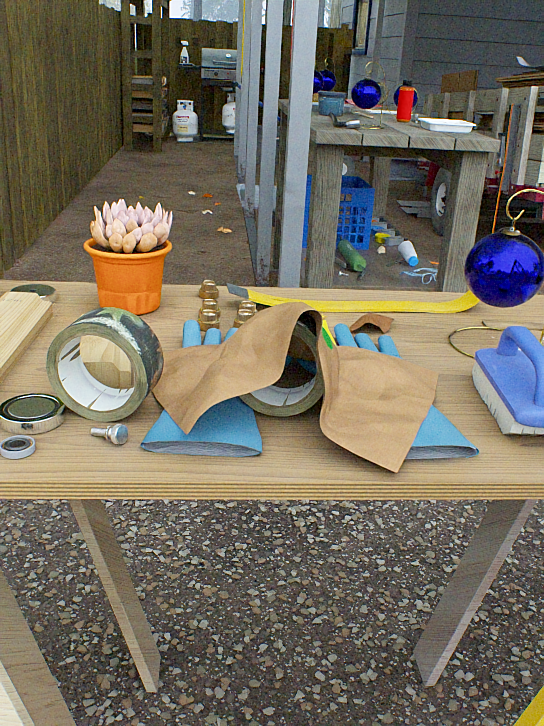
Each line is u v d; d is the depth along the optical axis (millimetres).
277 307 723
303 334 705
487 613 1544
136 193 5576
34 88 3915
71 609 1486
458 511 1894
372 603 1559
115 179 6091
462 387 836
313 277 2471
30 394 732
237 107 7552
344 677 1369
